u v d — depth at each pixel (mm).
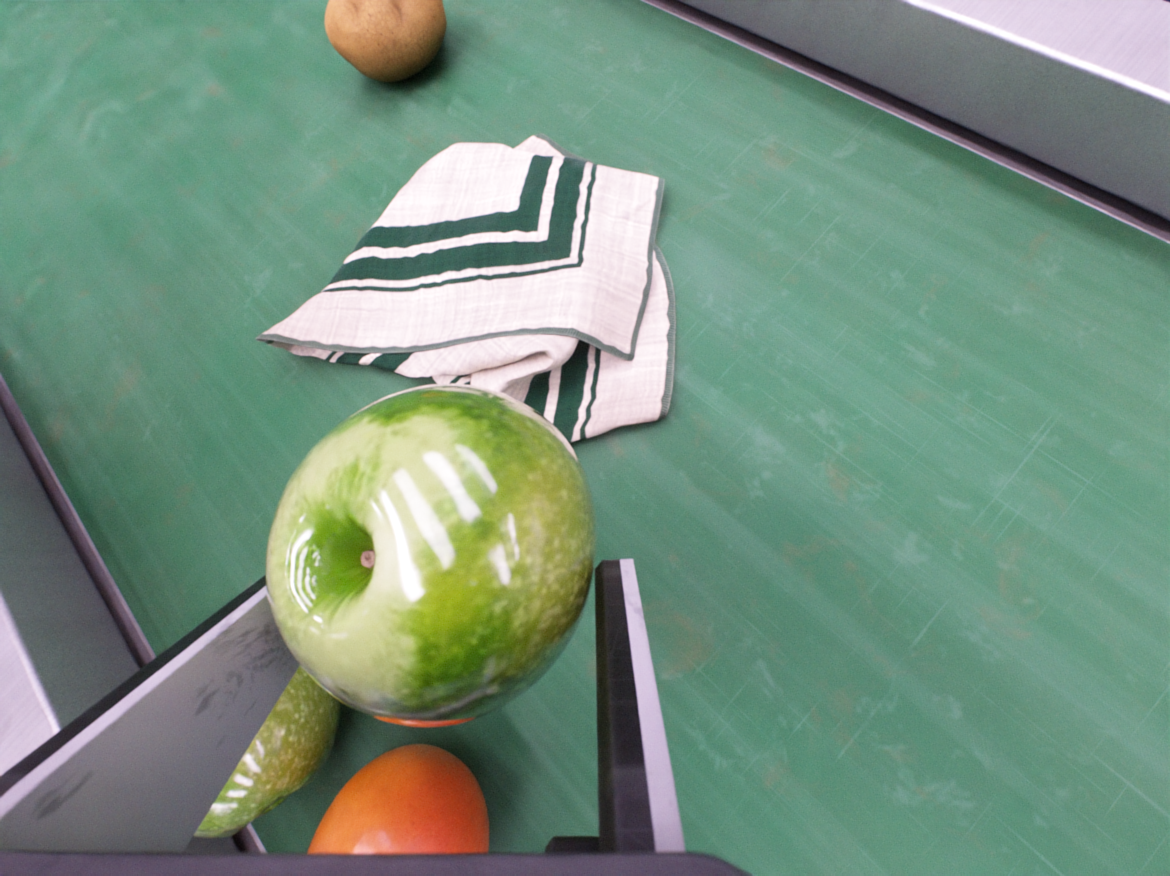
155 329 328
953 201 249
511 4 352
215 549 273
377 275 287
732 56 301
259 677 89
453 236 274
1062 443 210
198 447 295
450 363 257
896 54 251
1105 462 205
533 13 345
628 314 253
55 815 55
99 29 448
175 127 385
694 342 254
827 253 254
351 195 329
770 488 227
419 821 162
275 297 316
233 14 414
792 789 194
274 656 94
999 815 180
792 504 224
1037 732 185
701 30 312
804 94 284
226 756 81
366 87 356
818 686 202
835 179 265
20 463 304
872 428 226
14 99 443
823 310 246
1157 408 207
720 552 224
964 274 238
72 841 57
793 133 278
